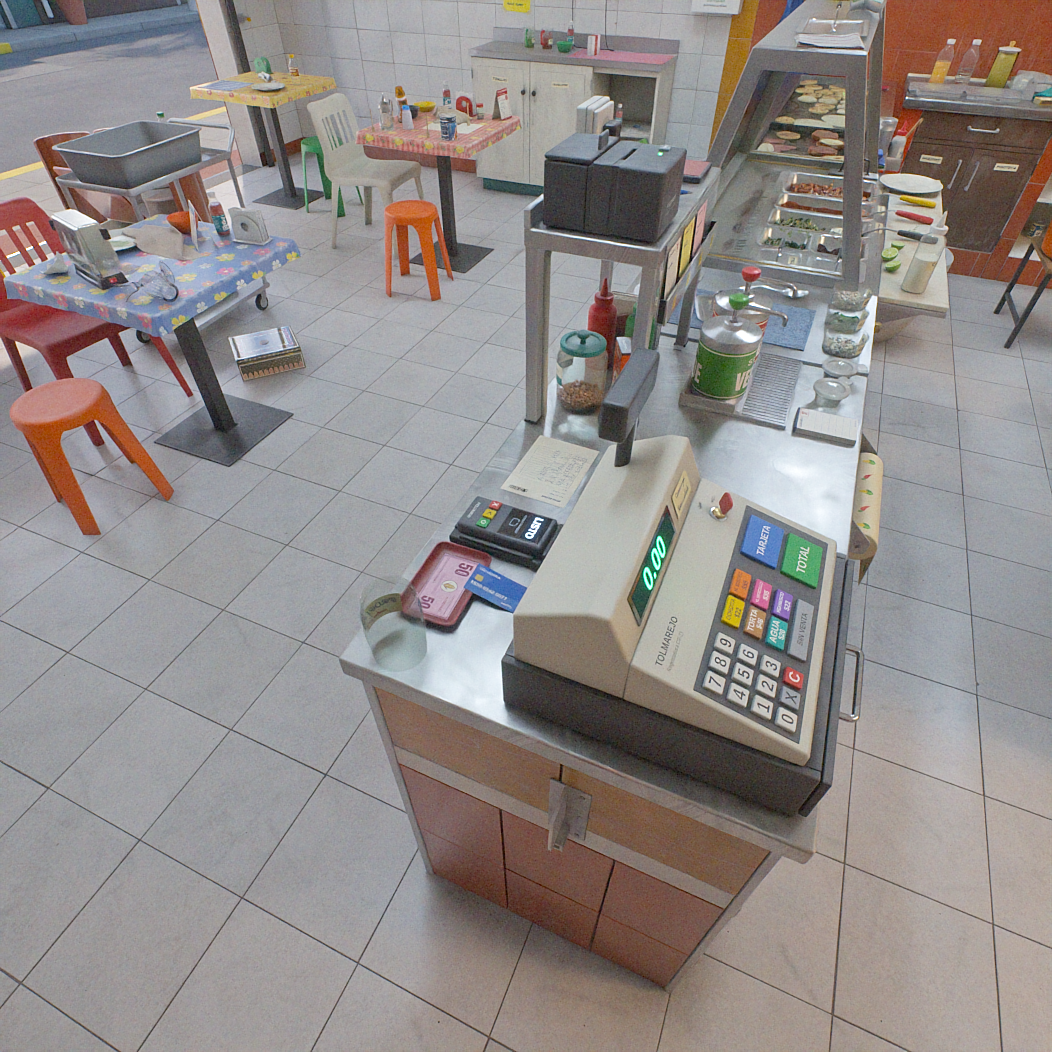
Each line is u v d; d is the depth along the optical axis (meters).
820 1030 1.334
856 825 1.630
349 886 1.526
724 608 0.760
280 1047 1.312
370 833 1.612
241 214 2.341
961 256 3.940
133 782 1.703
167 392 3.038
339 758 1.752
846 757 1.758
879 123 2.356
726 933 1.459
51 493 2.523
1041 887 1.529
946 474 2.622
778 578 0.814
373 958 1.422
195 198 3.817
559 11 4.464
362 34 5.090
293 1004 1.363
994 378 3.148
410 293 3.801
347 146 4.086
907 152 3.715
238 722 1.827
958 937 1.454
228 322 3.537
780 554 0.842
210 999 1.369
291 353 3.119
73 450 2.719
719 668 0.700
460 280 3.932
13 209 2.573
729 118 1.591
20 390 3.046
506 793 1.005
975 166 3.641
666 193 0.950
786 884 1.531
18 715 1.841
